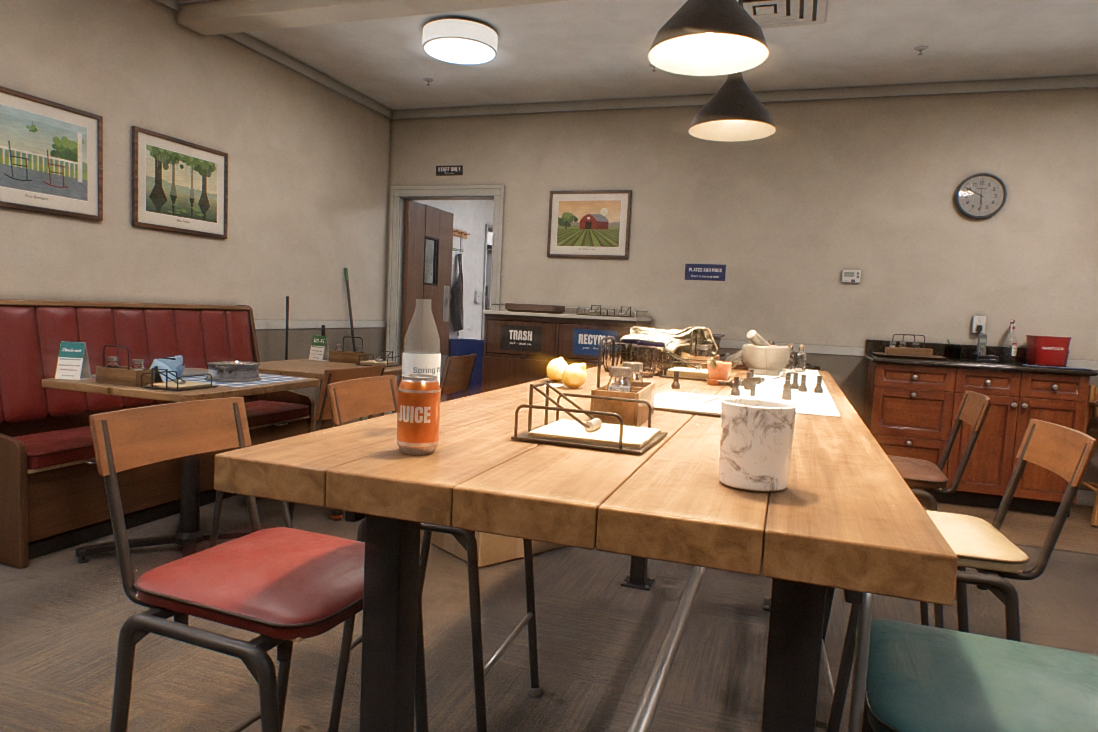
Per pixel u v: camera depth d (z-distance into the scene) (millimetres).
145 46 3837
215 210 4360
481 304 8198
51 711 1872
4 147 3186
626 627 2535
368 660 1034
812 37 4113
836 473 920
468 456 917
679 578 3033
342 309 5679
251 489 846
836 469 945
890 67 4531
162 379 2832
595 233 5615
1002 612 2832
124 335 3672
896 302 4965
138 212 3854
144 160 3866
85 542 3125
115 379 2724
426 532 2120
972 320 4813
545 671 2200
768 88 5055
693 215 5375
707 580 3025
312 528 3462
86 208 3572
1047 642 2576
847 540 638
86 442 3038
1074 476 1482
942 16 3754
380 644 1026
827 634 2556
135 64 3788
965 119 4764
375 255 6069
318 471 814
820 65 4554
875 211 4973
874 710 890
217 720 1867
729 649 2404
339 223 5563
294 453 886
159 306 3890
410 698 1066
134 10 3760
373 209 5992
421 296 6508
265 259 4817
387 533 1011
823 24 3926
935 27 3896
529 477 819
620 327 5055
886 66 4517
